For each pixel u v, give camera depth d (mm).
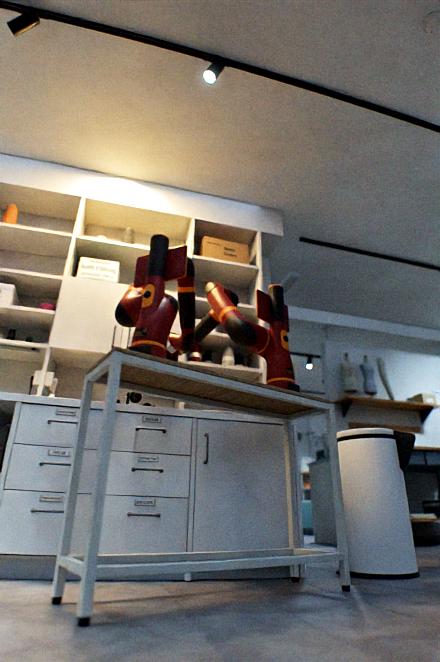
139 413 1863
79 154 2756
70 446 1707
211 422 1925
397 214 3248
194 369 1381
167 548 1641
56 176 2784
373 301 4576
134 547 1610
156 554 1349
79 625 918
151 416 1858
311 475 4598
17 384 2402
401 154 2698
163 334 1462
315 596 1351
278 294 1988
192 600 1263
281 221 3194
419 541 3954
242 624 989
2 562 1513
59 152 2739
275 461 1928
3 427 2278
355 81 2239
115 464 1727
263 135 2597
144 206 2881
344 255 3785
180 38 2048
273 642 846
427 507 3902
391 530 1791
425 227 3383
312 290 4384
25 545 1508
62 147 2700
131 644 810
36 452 1660
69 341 2291
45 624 921
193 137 2622
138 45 2081
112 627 928
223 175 2920
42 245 2703
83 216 2829
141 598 1268
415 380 4820
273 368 1802
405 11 1889
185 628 943
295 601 1270
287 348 1860
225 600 1274
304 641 853
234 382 1468
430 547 3380
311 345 5780
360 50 2078
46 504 1588
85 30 2008
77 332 2327
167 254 1666
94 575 972
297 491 1892
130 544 1611
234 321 1842
